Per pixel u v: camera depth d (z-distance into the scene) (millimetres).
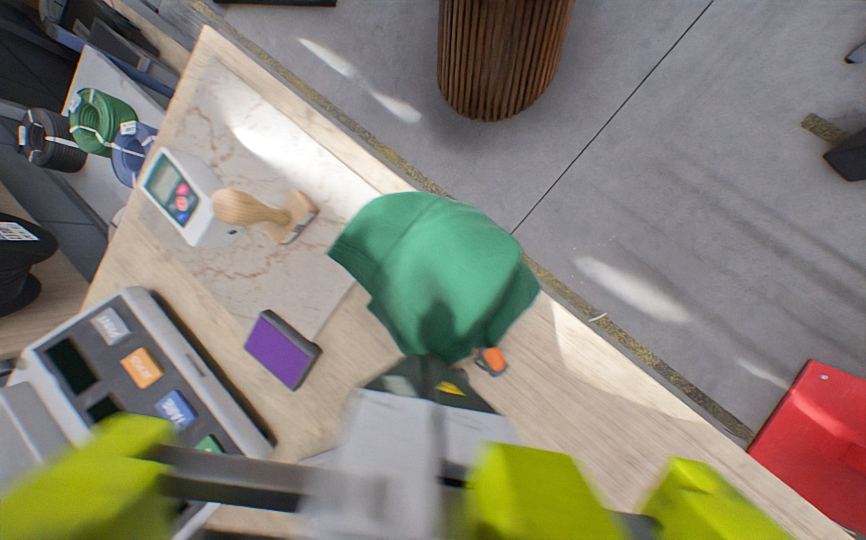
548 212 990
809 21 771
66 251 539
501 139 1012
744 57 813
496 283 157
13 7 1417
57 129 600
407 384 78
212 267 257
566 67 938
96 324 237
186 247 264
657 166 892
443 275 169
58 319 423
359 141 1163
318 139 220
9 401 212
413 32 1065
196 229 213
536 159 986
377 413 52
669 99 869
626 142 909
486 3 609
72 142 621
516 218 1021
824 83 773
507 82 824
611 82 907
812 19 769
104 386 227
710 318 888
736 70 821
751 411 879
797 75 786
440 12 759
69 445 217
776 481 159
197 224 212
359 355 226
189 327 276
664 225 900
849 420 807
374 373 224
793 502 158
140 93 594
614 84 905
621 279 946
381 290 187
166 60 1153
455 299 156
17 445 208
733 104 829
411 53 1074
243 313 252
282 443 256
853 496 819
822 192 793
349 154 214
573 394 185
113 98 568
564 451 189
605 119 920
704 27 832
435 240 183
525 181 1002
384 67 1107
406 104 1096
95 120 594
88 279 523
